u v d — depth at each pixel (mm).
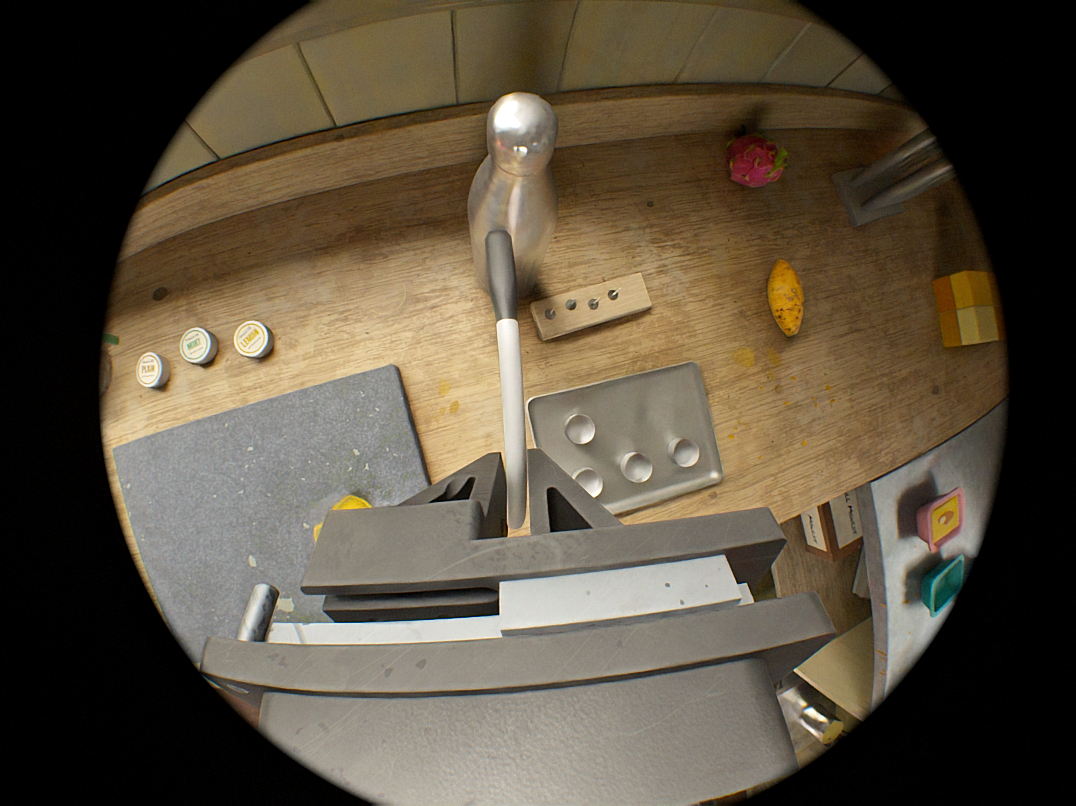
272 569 426
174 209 404
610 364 540
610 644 55
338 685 51
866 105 566
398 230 505
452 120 436
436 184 517
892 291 636
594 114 490
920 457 625
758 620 56
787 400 583
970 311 584
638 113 508
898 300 637
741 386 571
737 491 559
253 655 53
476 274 477
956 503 595
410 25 316
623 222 557
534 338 525
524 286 455
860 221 617
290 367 472
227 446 427
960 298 602
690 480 545
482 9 321
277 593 69
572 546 68
